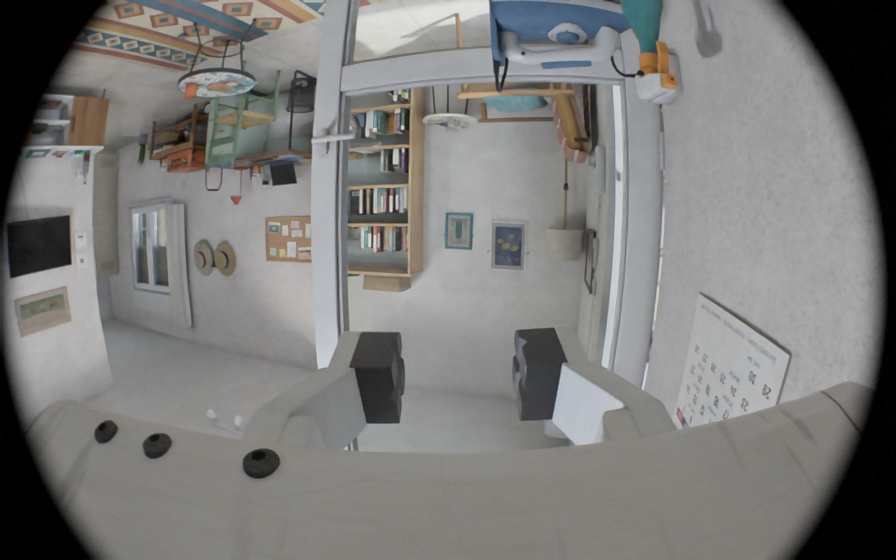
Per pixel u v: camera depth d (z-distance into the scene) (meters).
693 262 0.584
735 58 0.337
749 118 0.338
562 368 0.083
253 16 1.732
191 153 3.360
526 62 0.583
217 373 3.511
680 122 0.613
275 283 3.786
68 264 2.218
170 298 4.096
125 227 4.517
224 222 3.863
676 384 0.616
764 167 0.320
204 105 3.337
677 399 0.597
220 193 3.820
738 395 0.360
